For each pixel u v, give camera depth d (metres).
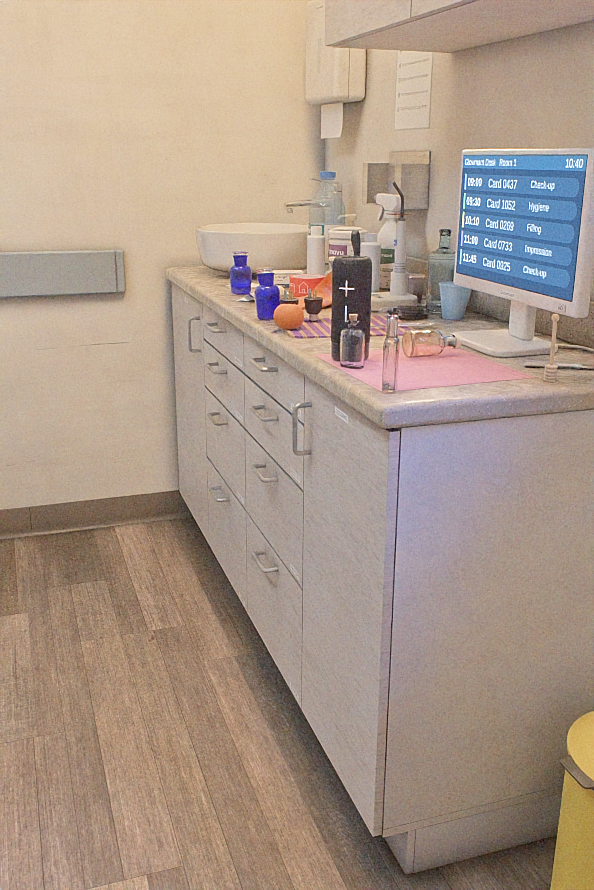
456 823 1.613
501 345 1.643
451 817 1.604
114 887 1.580
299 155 2.950
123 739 1.982
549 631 1.542
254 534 2.167
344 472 1.521
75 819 1.742
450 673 1.499
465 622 1.476
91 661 2.287
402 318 1.993
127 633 2.422
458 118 2.110
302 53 2.852
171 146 2.810
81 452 3.020
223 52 2.774
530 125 1.833
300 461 1.754
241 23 2.765
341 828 1.723
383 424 1.301
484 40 1.882
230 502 2.388
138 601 2.597
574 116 1.693
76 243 2.808
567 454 1.437
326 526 1.639
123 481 3.100
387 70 2.456
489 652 1.513
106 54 2.669
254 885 1.587
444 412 1.326
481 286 1.763
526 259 1.602
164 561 2.854
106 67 2.680
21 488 2.991
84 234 2.807
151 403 3.047
